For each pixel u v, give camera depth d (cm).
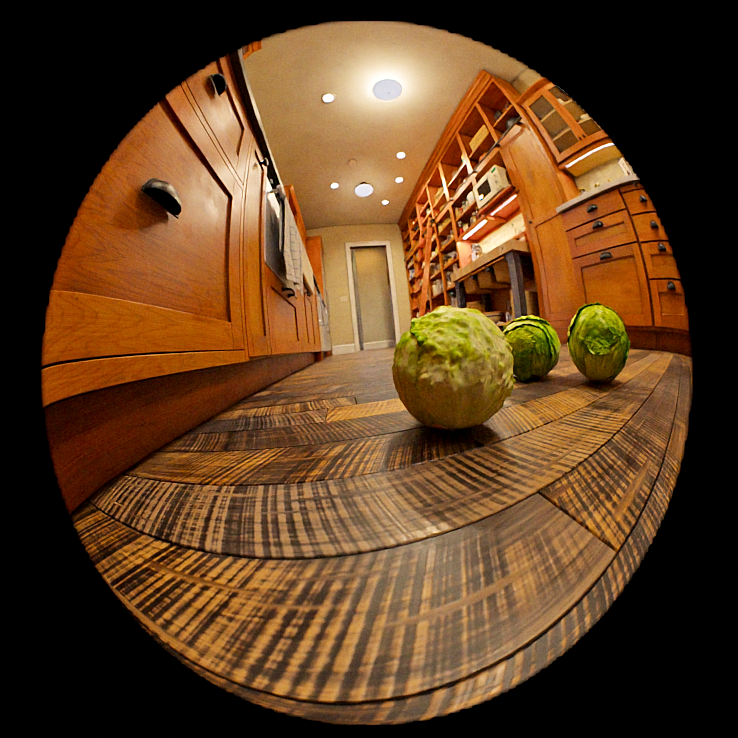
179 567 7.2
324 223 462.4
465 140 189.2
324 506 14.7
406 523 12.3
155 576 5.5
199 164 24.3
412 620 6.0
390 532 11.7
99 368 10.9
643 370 27.2
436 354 19.8
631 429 12.2
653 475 5.2
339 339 510.8
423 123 193.3
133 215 13.0
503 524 10.1
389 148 248.0
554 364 39.4
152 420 24.0
